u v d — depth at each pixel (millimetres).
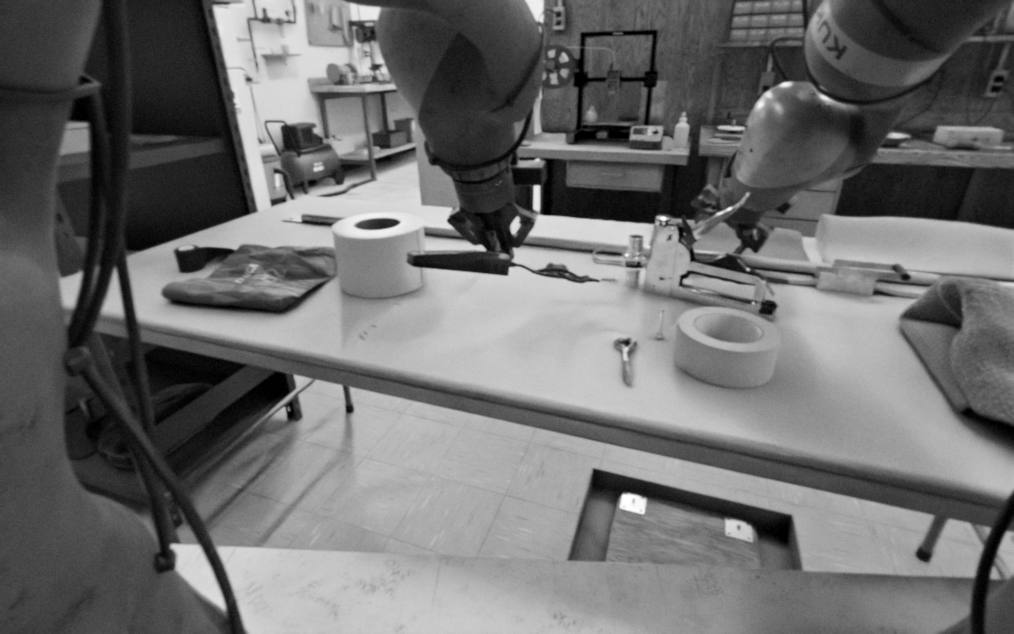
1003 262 866
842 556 1234
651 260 834
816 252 1023
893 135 1988
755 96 2565
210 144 1329
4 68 225
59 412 266
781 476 522
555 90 2880
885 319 759
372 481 1477
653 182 2340
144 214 1619
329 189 4947
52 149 279
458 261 671
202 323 778
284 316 796
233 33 3460
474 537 1298
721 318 675
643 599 505
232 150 1391
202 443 1487
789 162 673
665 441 554
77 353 283
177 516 1334
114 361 1129
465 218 712
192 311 817
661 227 805
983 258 874
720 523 1290
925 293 711
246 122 3654
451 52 474
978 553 1236
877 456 499
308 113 5099
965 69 2256
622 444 574
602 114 2846
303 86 4988
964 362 571
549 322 765
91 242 312
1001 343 564
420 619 490
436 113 518
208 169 1452
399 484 1465
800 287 869
